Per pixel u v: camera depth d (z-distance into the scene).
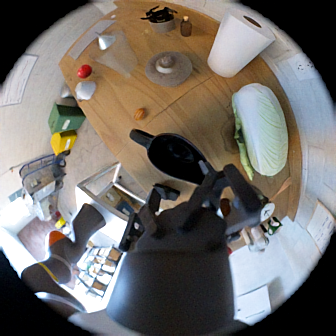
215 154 0.315
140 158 0.360
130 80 0.269
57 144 1.042
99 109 0.318
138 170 0.376
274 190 0.310
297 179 0.206
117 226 0.600
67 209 2.334
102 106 0.313
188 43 0.185
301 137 0.133
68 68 0.239
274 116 0.119
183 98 0.273
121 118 0.321
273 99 0.111
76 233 0.392
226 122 0.275
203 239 0.051
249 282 0.365
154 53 0.220
